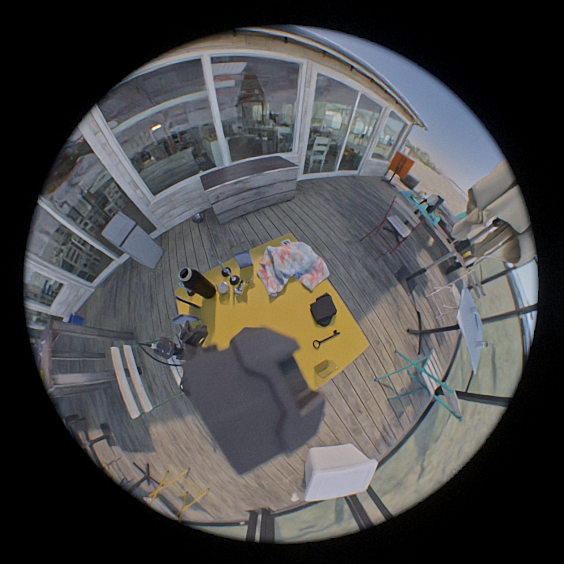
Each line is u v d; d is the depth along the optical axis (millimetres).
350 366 1049
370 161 2330
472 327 455
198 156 3412
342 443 709
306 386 90
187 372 56
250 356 73
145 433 541
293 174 1467
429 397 783
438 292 1396
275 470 580
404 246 1714
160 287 1285
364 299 1319
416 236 1883
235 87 1579
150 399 761
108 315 1052
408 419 716
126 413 581
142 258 1145
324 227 1708
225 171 1285
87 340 803
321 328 494
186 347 281
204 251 1495
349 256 1533
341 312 520
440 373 570
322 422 830
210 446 656
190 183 1320
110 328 987
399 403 831
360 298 1323
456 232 556
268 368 73
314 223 1727
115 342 931
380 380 971
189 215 1728
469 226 411
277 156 1529
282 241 649
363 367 1040
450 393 283
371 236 1714
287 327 493
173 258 1450
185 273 382
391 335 1157
